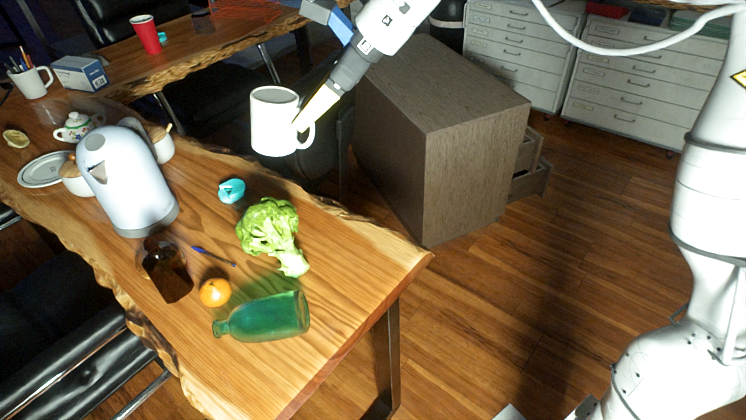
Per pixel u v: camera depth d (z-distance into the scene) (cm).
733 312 39.2
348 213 105.0
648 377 47.3
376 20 56.9
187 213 105.6
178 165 120.5
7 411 82.0
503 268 184.8
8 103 152.7
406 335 163.6
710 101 38.3
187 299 86.7
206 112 201.6
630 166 231.1
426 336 162.9
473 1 251.1
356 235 97.5
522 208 211.3
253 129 72.4
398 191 193.2
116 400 150.4
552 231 199.2
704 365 44.0
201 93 205.4
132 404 110.2
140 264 90.3
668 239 192.4
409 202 185.0
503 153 172.6
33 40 410.6
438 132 150.4
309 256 93.6
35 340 110.4
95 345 91.5
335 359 78.2
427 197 169.2
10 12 477.2
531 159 187.1
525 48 247.8
